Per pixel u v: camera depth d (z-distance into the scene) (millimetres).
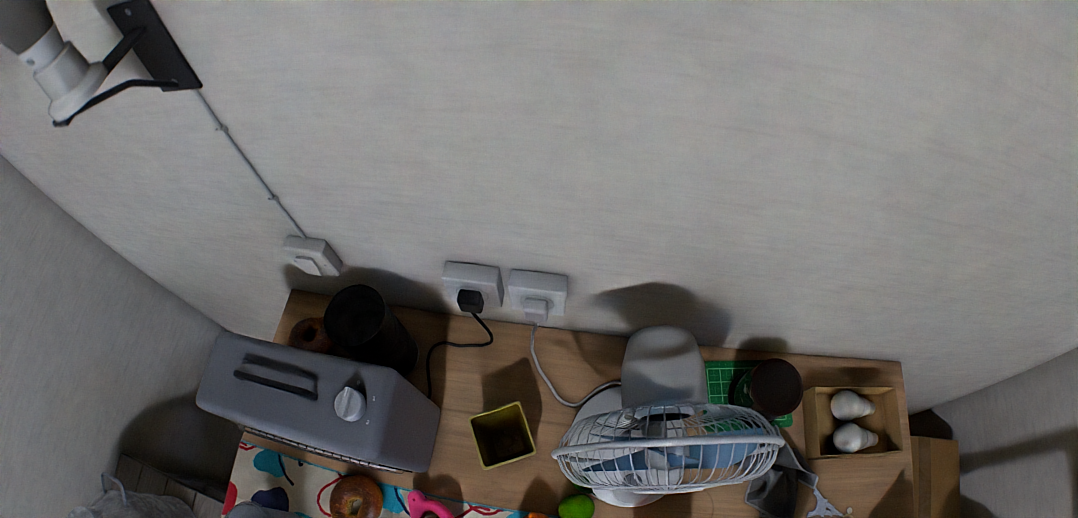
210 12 302
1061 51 195
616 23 295
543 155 433
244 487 676
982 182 336
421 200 530
